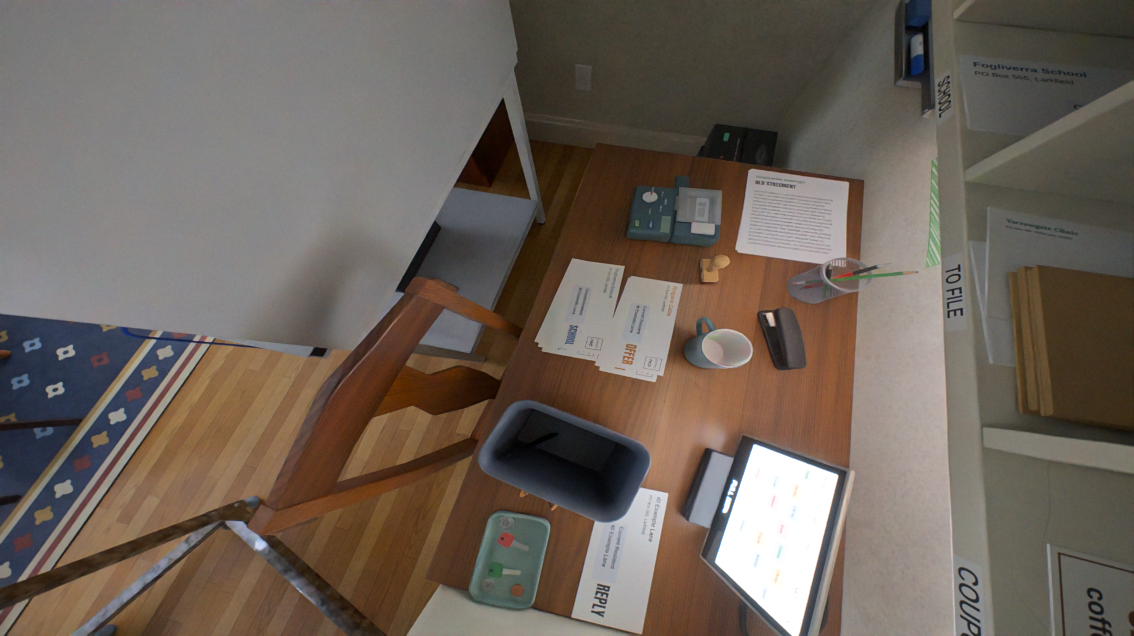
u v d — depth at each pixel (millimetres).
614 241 676
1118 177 197
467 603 465
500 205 1333
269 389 1324
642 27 1101
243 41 282
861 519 487
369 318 560
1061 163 195
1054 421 172
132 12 222
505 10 647
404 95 471
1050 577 150
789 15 988
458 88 584
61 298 232
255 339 375
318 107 360
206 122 276
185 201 279
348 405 378
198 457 1244
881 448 492
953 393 188
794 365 545
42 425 1203
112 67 221
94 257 240
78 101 213
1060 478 163
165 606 1092
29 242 212
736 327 612
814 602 336
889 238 603
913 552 410
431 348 840
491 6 600
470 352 1134
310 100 350
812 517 379
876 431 508
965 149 232
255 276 353
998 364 182
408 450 1240
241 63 285
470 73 604
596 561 493
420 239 645
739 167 734
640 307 623
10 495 1194
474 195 1351
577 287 637
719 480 502
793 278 632
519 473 426
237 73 285
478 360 1247
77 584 1117
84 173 224
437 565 496
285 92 325
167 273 283
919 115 626
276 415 1290
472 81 617
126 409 1302
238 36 278
